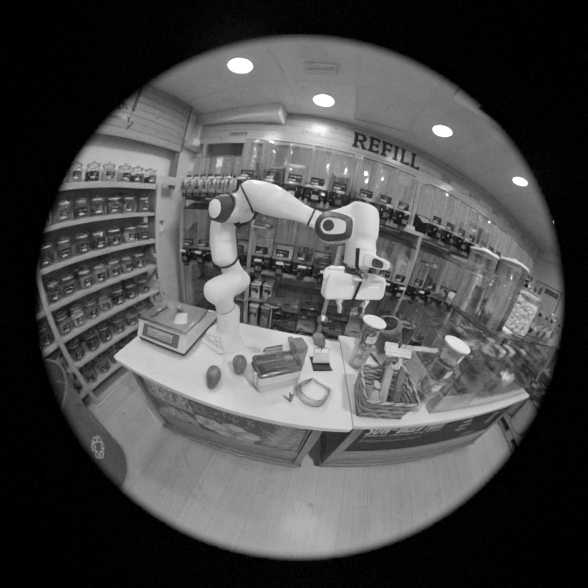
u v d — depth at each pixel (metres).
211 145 1.627
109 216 0.807
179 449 0.833
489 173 1.113
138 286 1.371
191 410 0.716
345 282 0.489
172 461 0.732
